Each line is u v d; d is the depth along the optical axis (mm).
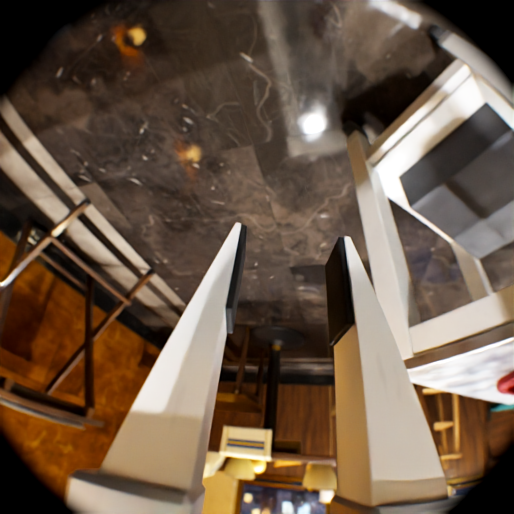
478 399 2065
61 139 791
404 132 492
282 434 2352
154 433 51
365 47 541
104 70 621
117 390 1656
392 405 58
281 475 2150
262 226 1034
